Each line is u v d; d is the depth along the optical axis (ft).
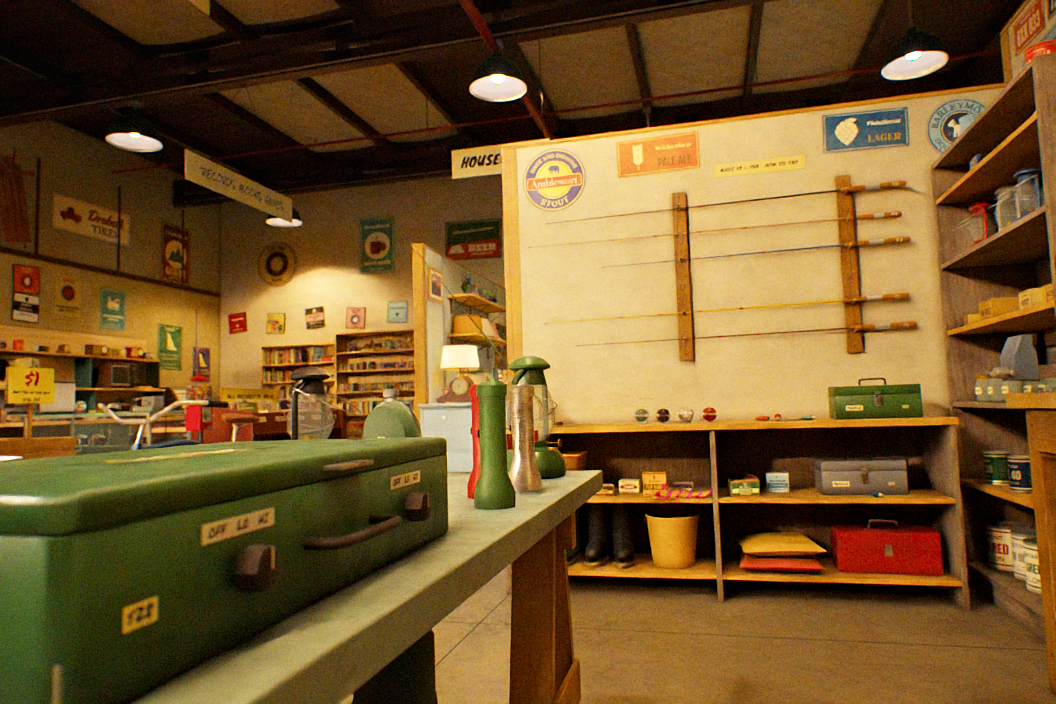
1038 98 7.627
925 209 11.334
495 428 3.421
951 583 9.584
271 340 37.452
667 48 24.541
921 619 9.220
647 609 10.052
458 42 20.581
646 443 12.115
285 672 1.337
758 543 10.444
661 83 27.163
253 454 2.005
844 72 22.998
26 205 27.313
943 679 7.275
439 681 7.653
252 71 22.295
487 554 2.488
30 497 1.120
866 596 10.348
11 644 1.101
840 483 10.368
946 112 11.345
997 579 9.597
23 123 25.032
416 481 2.463
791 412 11.620
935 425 10.314
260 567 1.458
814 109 11.851
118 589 1.196
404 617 1.813
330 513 1.888
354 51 21.426
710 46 24.455
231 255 38.452
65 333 28.959
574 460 11.260
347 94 27.320
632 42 23.311
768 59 25.643
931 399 11.117
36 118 24.652
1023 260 10.504
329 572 1.868
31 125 28.082
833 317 11.563
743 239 12.008
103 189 31.314
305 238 37.378
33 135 28.145
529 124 31.129
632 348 12.347
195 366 36.343
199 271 37.001
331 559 1.881
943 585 9.607
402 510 2.340
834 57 25.491
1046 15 10.023
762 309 11.850
